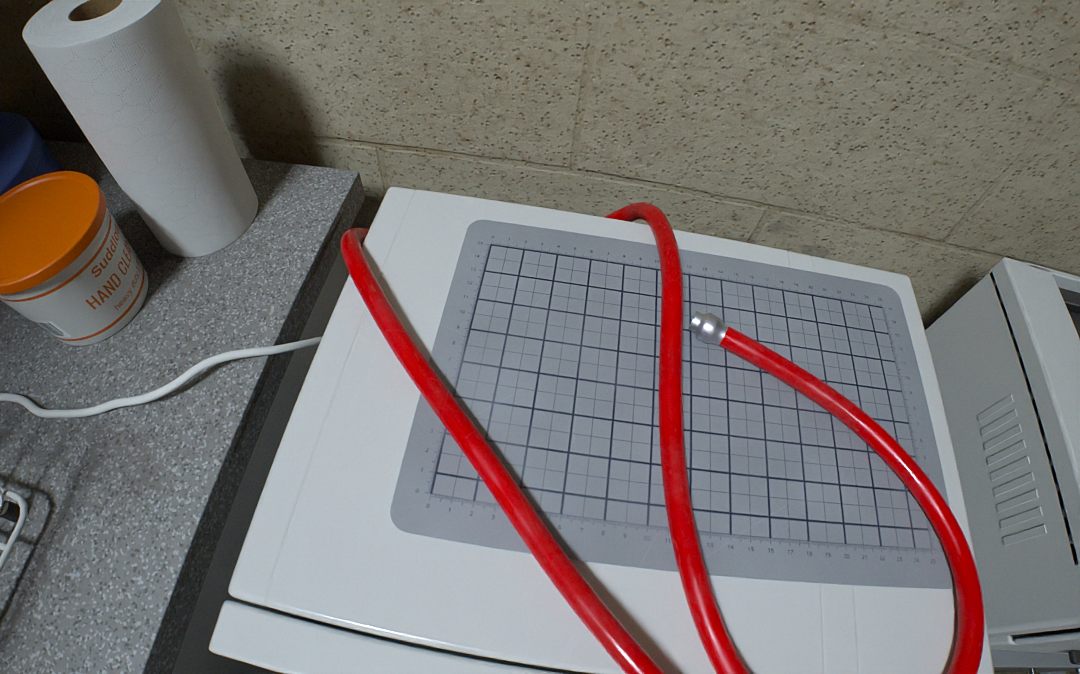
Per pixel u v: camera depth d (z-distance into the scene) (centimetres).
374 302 35.7
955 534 29.6
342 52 49.9
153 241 49.5
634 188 59.9
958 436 52.4
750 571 29.4
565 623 27.6
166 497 36.4
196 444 38.9
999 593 41.7
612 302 39.2
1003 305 49.1
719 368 36.8
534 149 57.4
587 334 37.6
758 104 48.5
